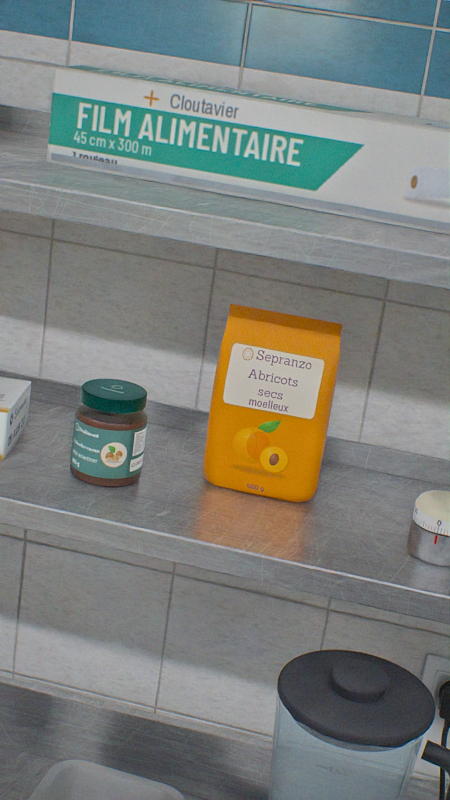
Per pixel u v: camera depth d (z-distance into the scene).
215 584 1.552
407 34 1.311
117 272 1.460
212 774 1.606
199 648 1.584
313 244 1.093
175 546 1.210
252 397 1.294
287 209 1.183
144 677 1.615
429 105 1.327
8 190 1.141
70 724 1.632
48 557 1.594
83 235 1.455
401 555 1.234
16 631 1.637
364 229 1.138
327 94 1.347
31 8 1.390
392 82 1.328
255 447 1.308
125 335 1.481
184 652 1.591
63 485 1.285
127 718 1.609
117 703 1.636
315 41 1.333
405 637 1.516
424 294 1.387
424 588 1.172
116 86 1.212
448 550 1.214
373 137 1.163
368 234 1.117
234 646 1.572
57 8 1.384
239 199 1.200
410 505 1.359
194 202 1.152
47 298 1.489
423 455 1.428
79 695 1.629
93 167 1.242
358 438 1.454
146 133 1.217
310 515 1.297
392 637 1.520
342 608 1.523
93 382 1.307
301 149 1.183
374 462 1.439
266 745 1.580
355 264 1.090
